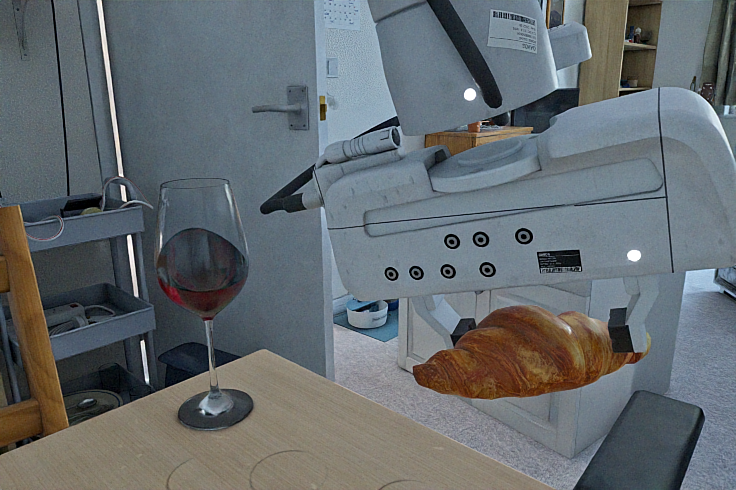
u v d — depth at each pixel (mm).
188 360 1660
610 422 1791
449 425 1851
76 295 1812
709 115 220
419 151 300
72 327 1680
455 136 2908
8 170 1662
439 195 277
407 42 235
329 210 310
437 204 282
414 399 2009
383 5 238
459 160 276
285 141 1480
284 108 1387
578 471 1620
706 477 1588
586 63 4240
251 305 1699
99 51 1776
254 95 1502
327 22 2436
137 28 1697
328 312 1559
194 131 1662
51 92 1709
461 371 277
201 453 511
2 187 1659
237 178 1609
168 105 1699
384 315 2630
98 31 1765
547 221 259
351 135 2666
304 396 605
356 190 297
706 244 233
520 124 3424
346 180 299
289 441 527
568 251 260
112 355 1995
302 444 522
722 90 4249
